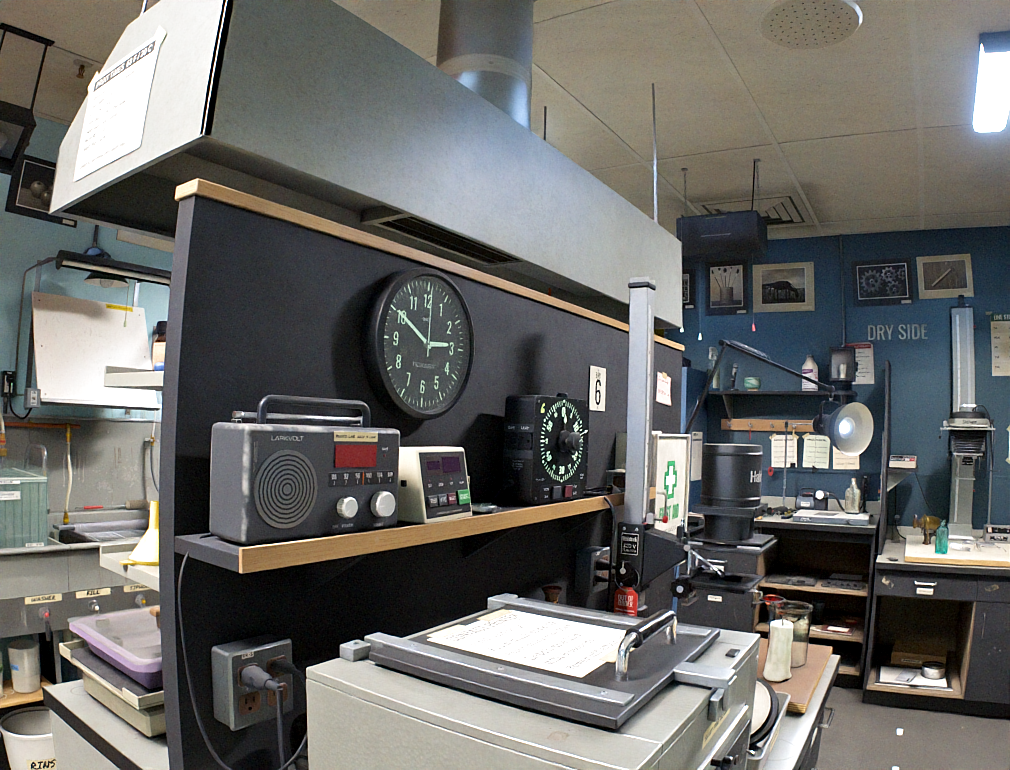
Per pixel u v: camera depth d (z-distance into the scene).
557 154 1.564
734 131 2.642
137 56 0.939
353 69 1.011
